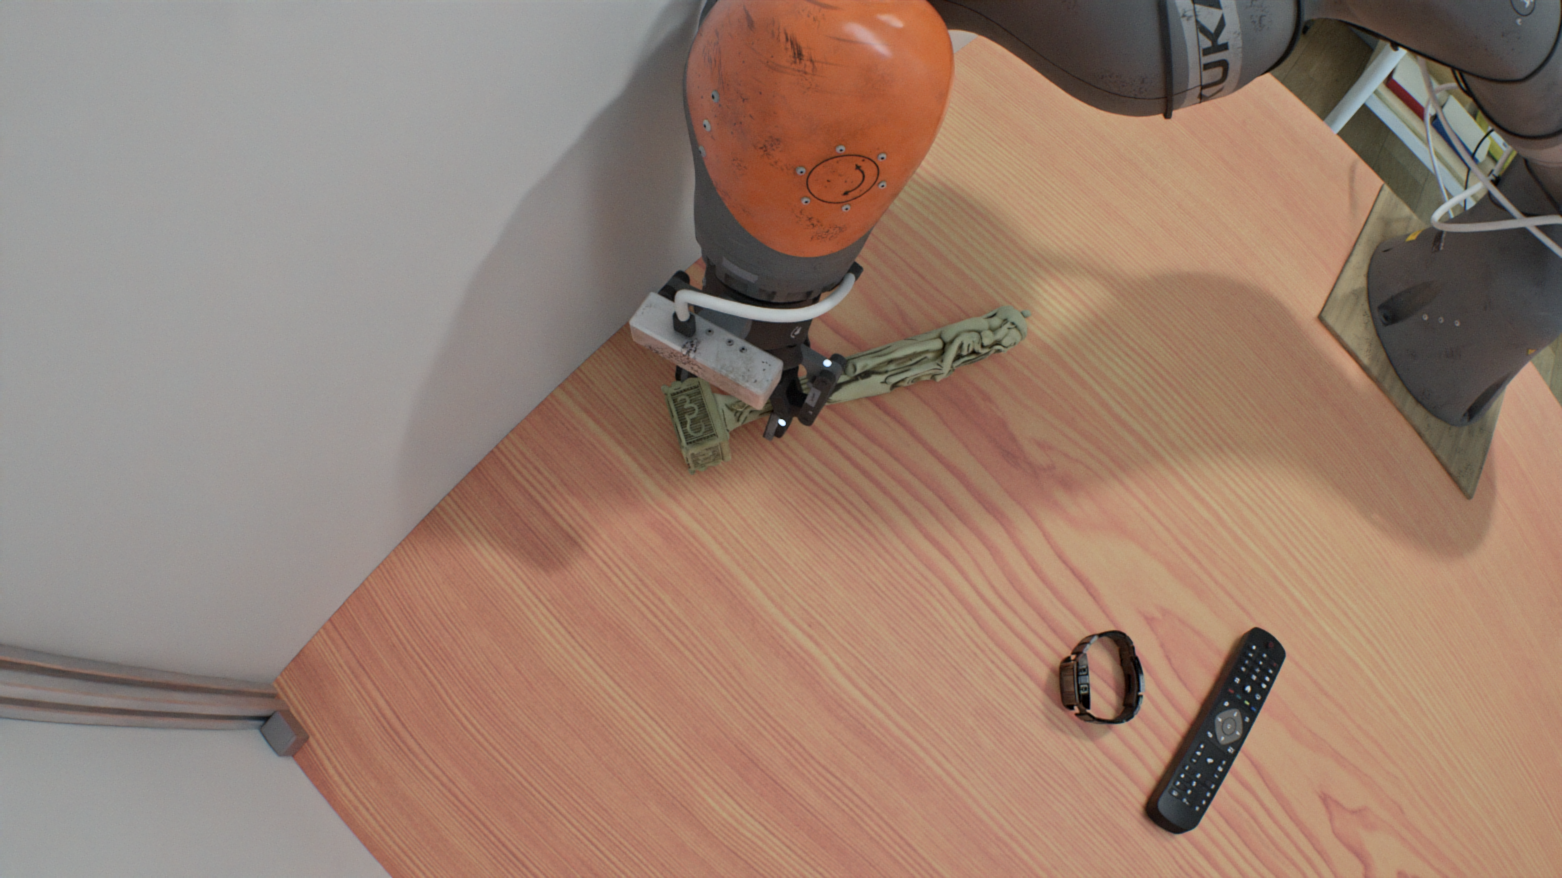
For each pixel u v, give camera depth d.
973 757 0.616
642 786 0.603
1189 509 0.675
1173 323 0.723
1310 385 0.714
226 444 0.384
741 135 0.361
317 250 0.351
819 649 0.636
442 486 0.641
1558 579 0.667
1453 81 1.555
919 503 0.669
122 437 0.308
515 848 0.584
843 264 0.462
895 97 0.337
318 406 0.436
